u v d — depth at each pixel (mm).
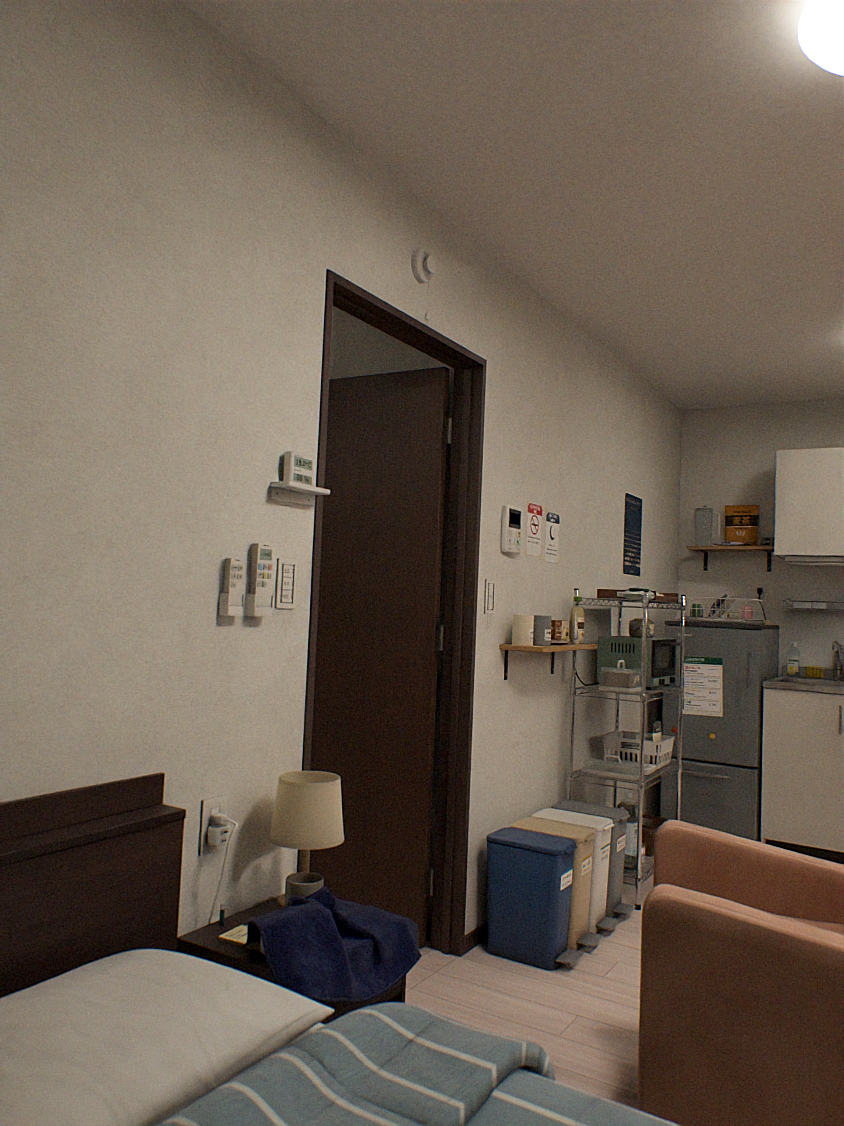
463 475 2964
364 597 3087
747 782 4303
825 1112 1534
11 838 1465
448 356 2844
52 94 1549
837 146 2249
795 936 1571
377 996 1820
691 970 1617
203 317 1863
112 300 1661
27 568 1512
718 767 4380
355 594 3107
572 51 1910
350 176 2315
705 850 2152
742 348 3962
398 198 2517
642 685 3436
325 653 3154
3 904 1386
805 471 4502
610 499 4118
